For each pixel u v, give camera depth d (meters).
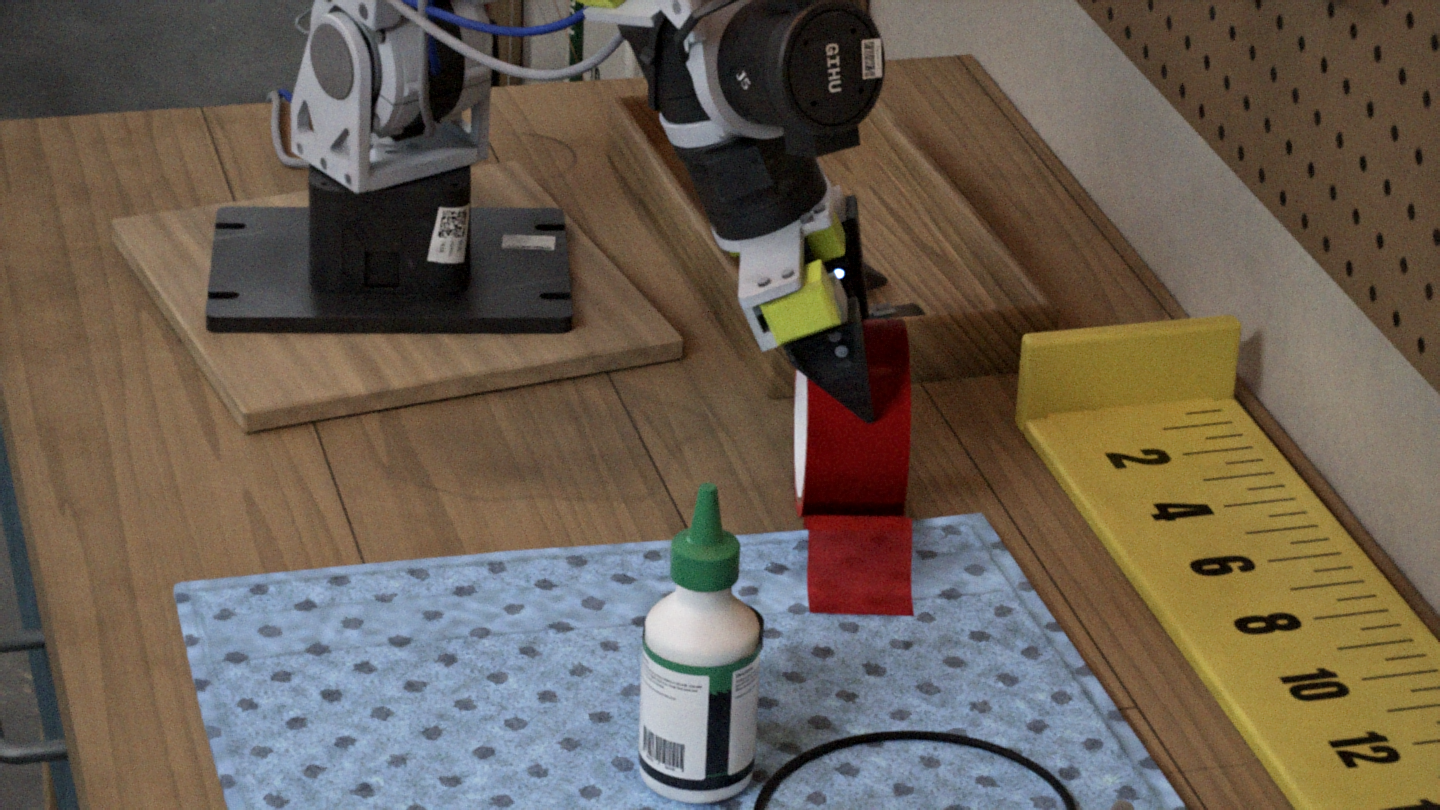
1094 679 1.585
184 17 4.572
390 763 1.507
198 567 1.647
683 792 1.483
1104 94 2.003
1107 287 1.933
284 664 1.571
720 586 1.450
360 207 1.820
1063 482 1.734
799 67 1.532
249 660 1.573
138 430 1.757
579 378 1.821
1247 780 1.528
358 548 1.667
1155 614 1.636
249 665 1.569
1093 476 1.731
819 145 1.548
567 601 1.625
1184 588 1.643
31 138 2.048
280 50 4.491
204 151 2.042
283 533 1.676
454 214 1.828
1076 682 1.582
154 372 1.809
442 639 1.593
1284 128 1.710
